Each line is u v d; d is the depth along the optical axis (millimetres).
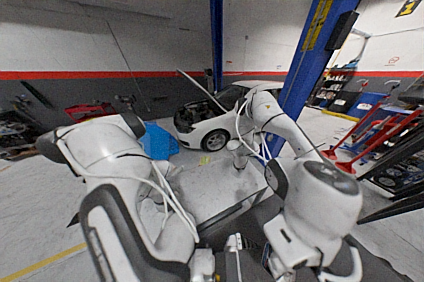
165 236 198
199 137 1859
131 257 135
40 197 1466
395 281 403
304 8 3922
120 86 2947
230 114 1963
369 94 3288
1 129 1867
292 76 1199
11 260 975
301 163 188
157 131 1802
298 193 174
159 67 3080
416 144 1180
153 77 3150
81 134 195
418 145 1171
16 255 1002
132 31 2494
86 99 2803
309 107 5081
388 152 1923
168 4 2236
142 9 2201
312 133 2978
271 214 593
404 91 3036
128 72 2858
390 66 3162
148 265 137
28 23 1928
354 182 145
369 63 3483
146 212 653
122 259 134
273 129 354
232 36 3420
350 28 856
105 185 166
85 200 152
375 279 407
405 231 1149
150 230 578
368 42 3407
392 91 3228
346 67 3710
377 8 3134
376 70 3395
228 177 868
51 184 1635
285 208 216
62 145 184
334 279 152
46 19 1978
